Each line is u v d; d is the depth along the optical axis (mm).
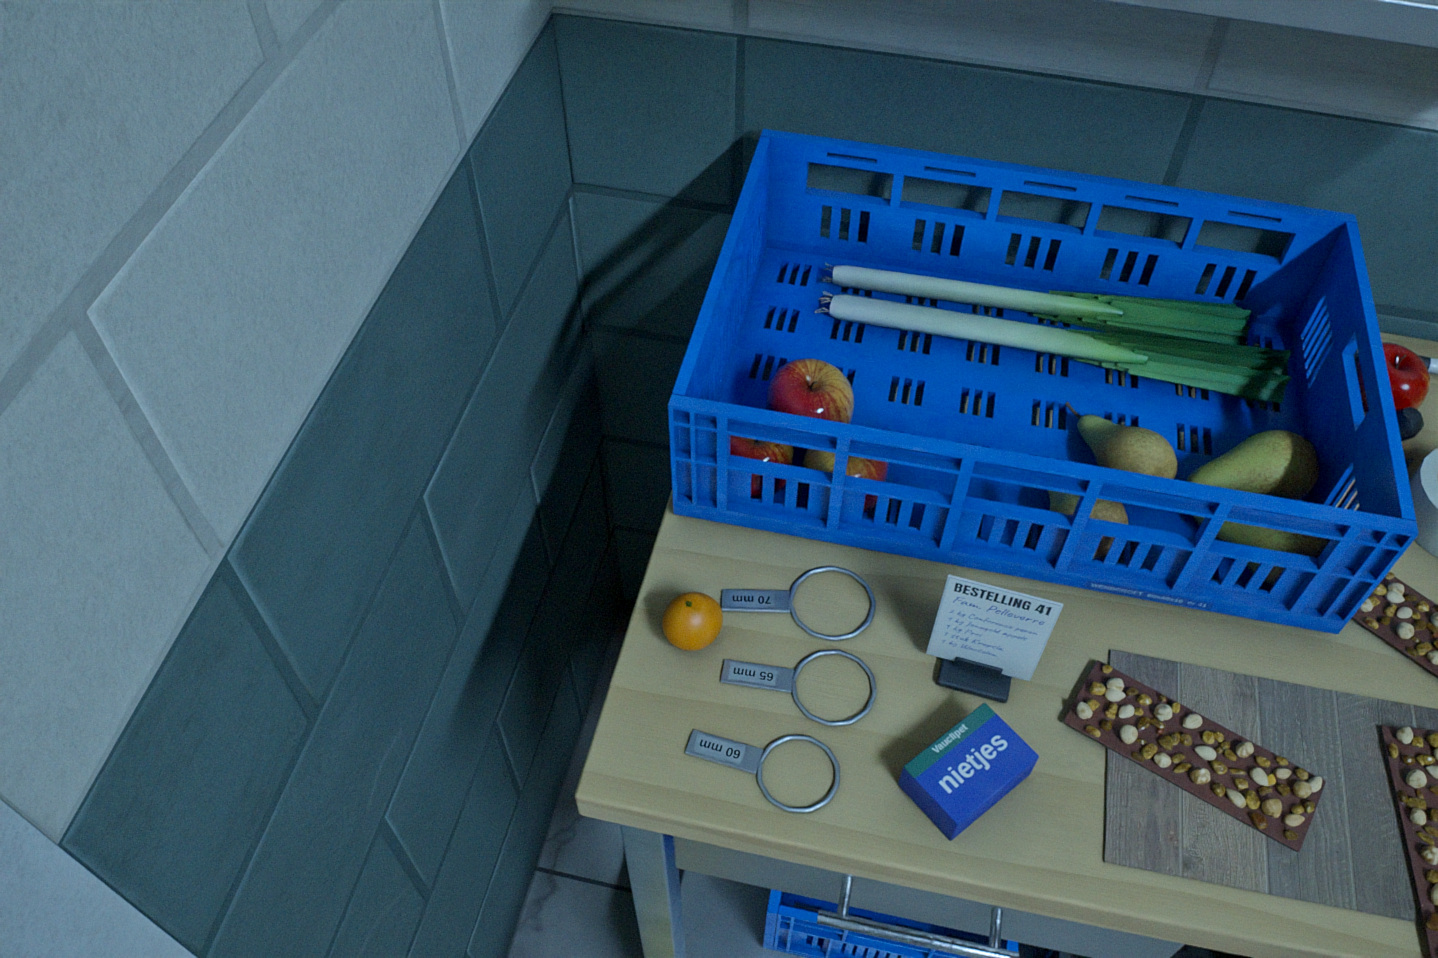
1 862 576
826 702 950
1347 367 1041
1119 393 1150
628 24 1159
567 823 1789
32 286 535
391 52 844
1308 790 879
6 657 559
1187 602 991
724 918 1503
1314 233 1115
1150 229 1207
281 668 849
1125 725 916
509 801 1532
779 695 954
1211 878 852
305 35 729
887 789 902
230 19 648
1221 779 896
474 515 1202
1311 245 1127
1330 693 949
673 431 969
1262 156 1110
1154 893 848
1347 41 1002
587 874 1739
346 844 1017
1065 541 967
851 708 946
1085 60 1077
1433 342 1214
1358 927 830
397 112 872
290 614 844
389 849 1125
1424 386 1095
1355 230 1087
